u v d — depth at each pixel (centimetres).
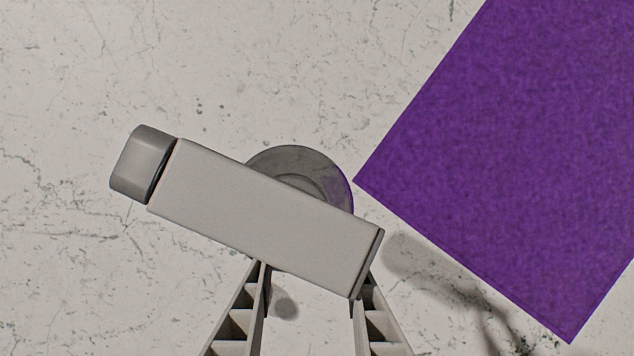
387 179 65.9
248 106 65.6
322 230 13.5
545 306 66.6
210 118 65.4
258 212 13.3
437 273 66.5
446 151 66.2
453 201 66.2
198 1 65.5
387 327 13.5
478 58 66.5
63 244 64.6
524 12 66.7
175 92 65.3
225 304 65.4
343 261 13.5
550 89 66.8
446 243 66.1
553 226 66.7
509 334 66.8
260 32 65.8
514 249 66.5
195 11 65.4
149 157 12.9
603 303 67.3
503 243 66.4
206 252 65.3
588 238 66.9
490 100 66.5
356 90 66.2
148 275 65.0
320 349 65.8
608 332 67.3
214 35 65.5
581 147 66.9
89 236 64.7
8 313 64.3
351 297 13.6
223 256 65.4
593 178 67.0
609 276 67.0
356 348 13.9
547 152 66.7
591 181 67.0
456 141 66.3
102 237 64.8
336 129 66.1
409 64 66.5
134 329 64.9
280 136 65.8
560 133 66.8
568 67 66.9
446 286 66.5
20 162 64.5
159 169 13.0
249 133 65.6
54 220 64.6
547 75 66.8
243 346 12.1
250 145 65.6
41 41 64.7
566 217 66.8
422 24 66.6
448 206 66.2
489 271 66.3
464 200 66.3
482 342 66.7
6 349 64.3
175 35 65.3
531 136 66.7
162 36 65.3
